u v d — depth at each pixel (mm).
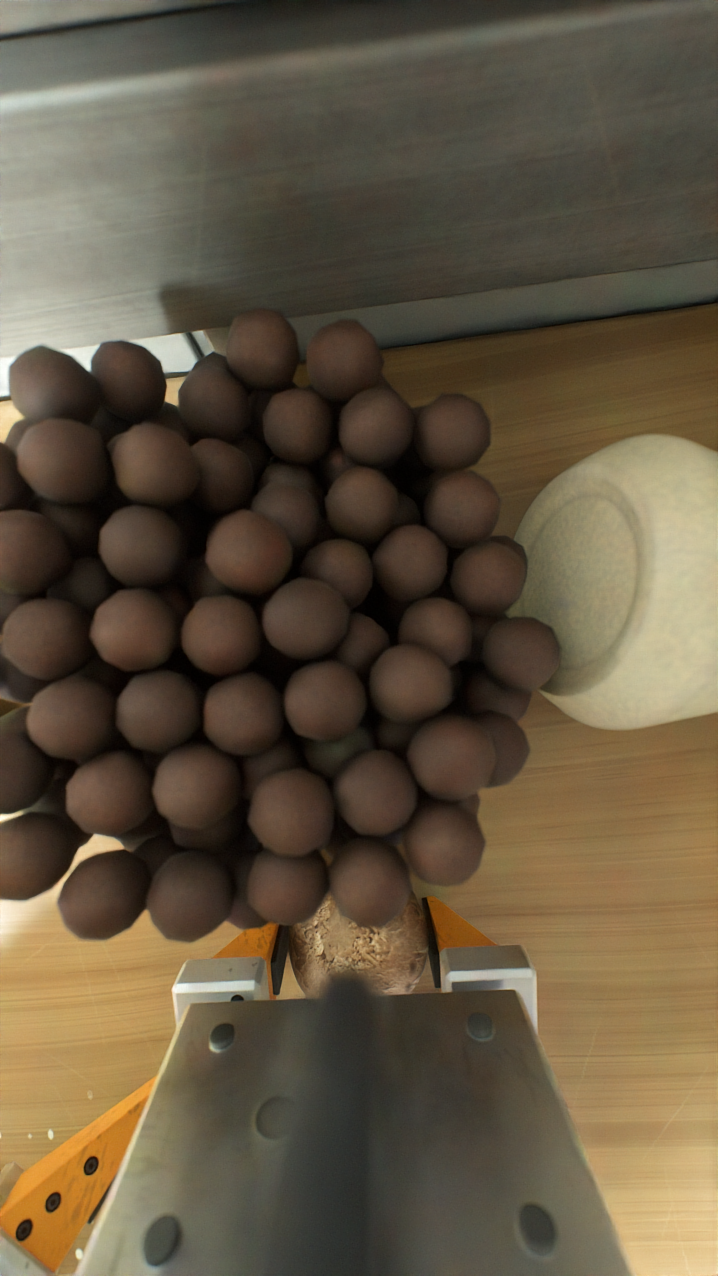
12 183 102
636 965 188
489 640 113
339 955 156
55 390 102
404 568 109
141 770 102
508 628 110
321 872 103
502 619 124
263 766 109
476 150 107
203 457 113
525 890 189
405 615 116
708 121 108
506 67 92
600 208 127
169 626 101
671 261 150
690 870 188
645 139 110
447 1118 98
